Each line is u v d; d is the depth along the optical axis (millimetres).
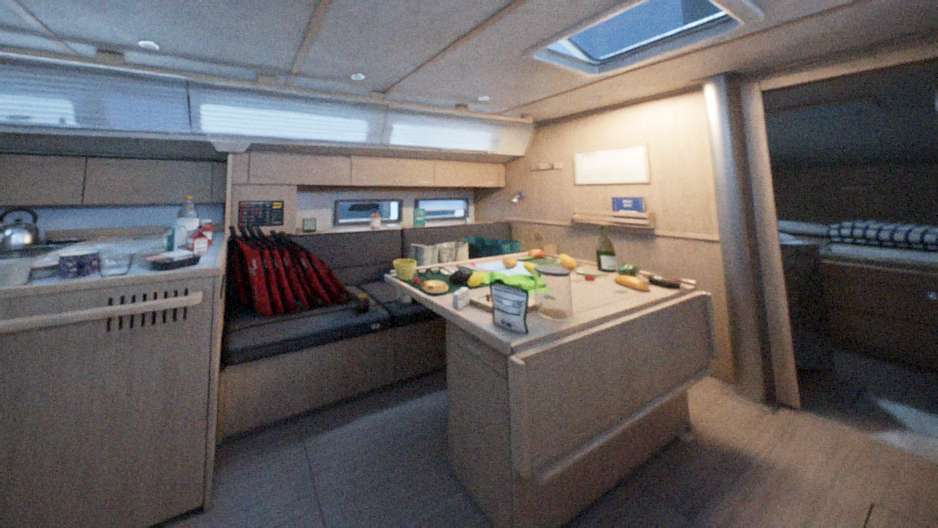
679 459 1032
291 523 835
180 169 1797
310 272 1432
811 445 1087
